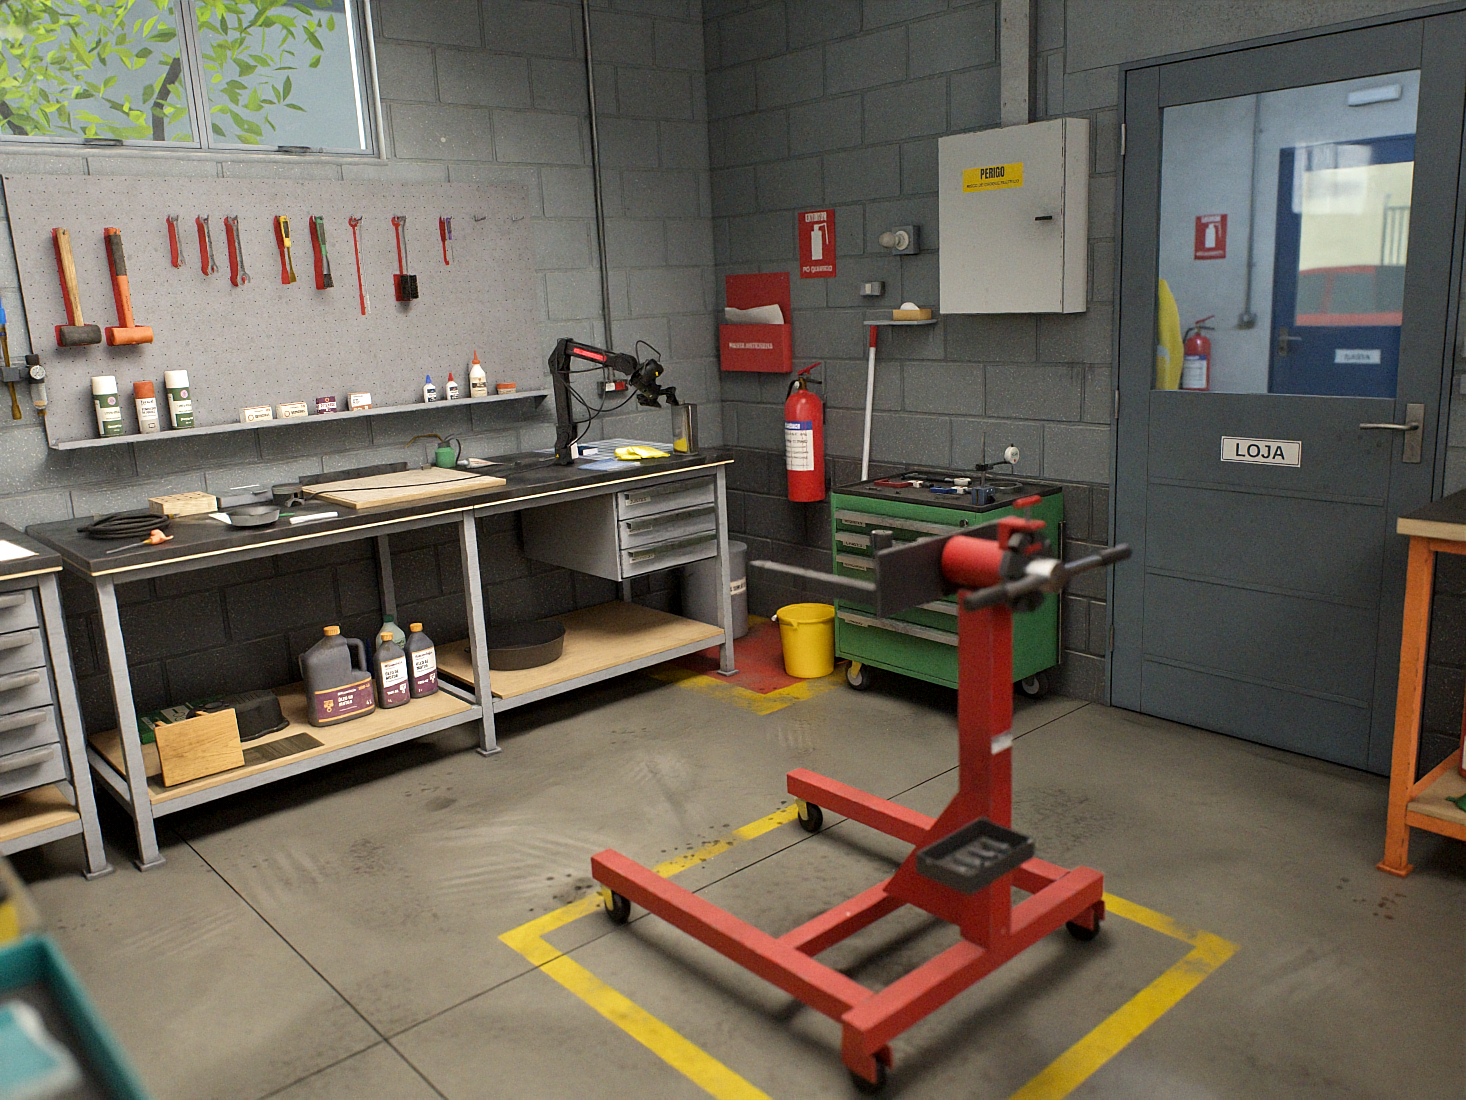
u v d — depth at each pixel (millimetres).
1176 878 2930
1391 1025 2335
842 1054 2218
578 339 4788
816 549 5050
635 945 2747
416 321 4290
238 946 2824
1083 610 4100
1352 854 3006
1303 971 2525
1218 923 2723
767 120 4807
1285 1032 2329
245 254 3864
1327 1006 2403
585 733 4075
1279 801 3318
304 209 3971
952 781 3550
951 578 2273
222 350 3856
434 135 4263
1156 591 3876
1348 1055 2254
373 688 4062
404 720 3740
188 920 2955
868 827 3280
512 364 4577
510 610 4744
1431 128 3046
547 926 2847
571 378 4790
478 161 4395
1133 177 3676
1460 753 2982
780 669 4647
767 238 4930
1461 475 3140
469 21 4294
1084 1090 2192
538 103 4525
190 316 3777
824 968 2339
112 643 3105
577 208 4702
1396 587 3313
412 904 2981
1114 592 3994
